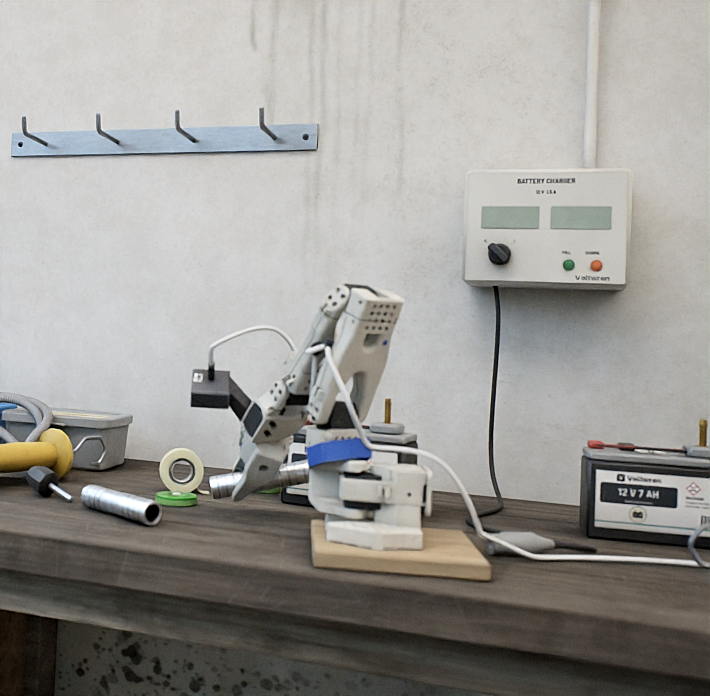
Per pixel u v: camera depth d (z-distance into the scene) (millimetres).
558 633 833
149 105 1631
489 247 1311
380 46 1493
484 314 1420
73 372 1660
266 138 1548
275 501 1280
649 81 1354
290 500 1263
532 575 946
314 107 1527
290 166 1537
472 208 1346
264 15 1564
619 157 1363
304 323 1517
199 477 1310
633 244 1352
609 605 851
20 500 1205
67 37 1694
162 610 1002
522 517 1249
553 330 1385
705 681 821
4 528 1044
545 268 1307
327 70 1522
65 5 1698
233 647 972
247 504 1250
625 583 932
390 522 981
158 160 1620
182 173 1604
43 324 1686
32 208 1704
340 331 999
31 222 1704
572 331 1375
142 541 1013
